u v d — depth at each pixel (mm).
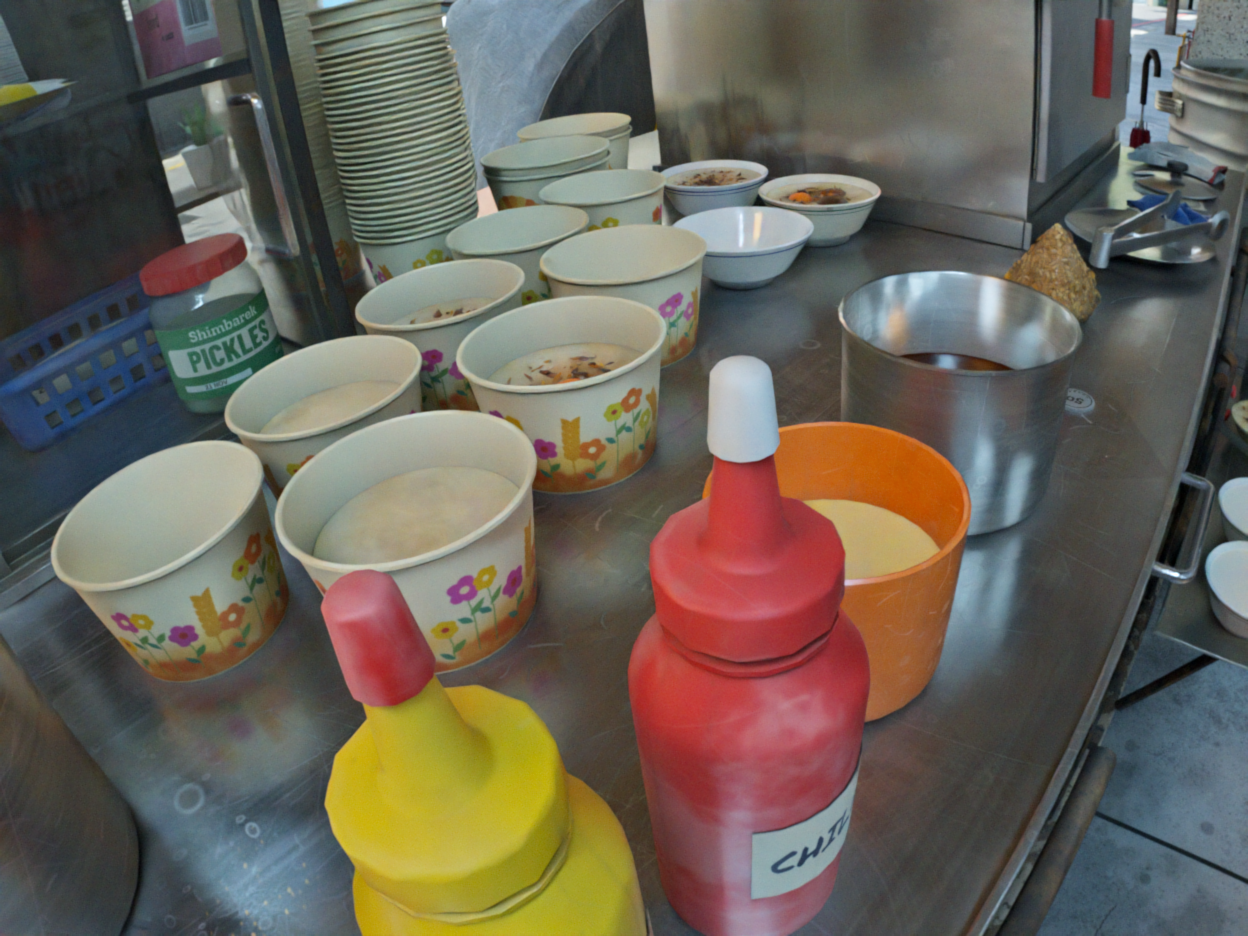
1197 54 1396
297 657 379
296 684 364
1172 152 991
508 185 815
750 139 890
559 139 907
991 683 320
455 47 2400
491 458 408
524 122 2255
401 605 113
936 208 771
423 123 638
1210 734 1055
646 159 1156
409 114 626
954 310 450
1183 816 953
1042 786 273
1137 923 841
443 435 412
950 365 455
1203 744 1044
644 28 2342
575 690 348
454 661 359
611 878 149
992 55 653
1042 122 660
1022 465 372
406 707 118
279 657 380
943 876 251
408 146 641
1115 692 898
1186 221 760
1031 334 421
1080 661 320
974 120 701
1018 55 636
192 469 419
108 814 264
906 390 365
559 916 138
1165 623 665
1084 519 397
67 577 321
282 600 402
